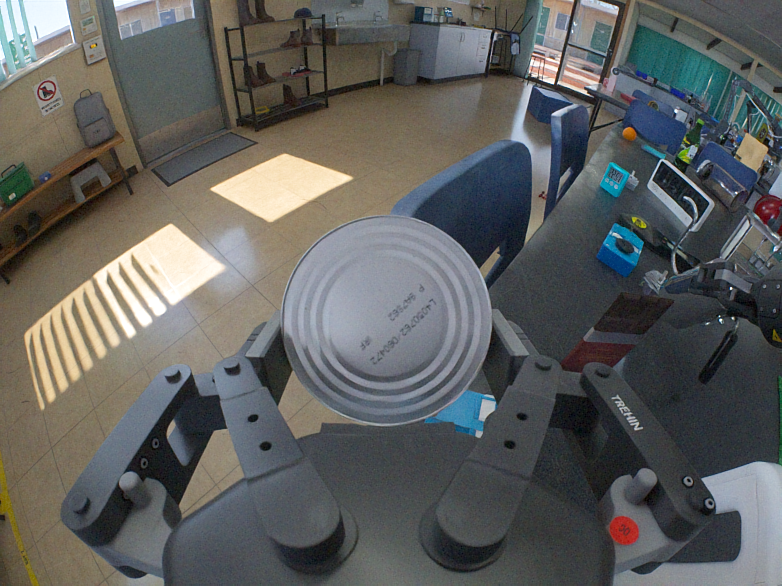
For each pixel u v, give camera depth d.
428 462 0.059
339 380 0.110
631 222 0.516
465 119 2.933
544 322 0.372
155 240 1.547
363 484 0.054
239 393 0.075
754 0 0.772
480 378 0.321
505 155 0.529
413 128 2.642
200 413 0.081
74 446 0.779
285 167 2.077
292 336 0.111
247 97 2.564
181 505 0.750
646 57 4.196
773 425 0.249
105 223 1.666
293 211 1.727
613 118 4.188
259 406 0.065
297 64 2.730
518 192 0.603
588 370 0.083
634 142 0.976
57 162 1.472
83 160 1.439
